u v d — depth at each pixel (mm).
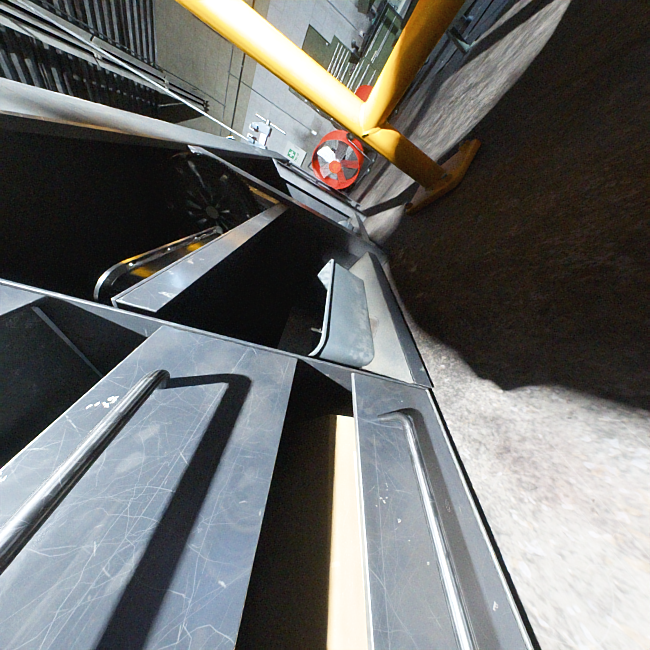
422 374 331
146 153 565
